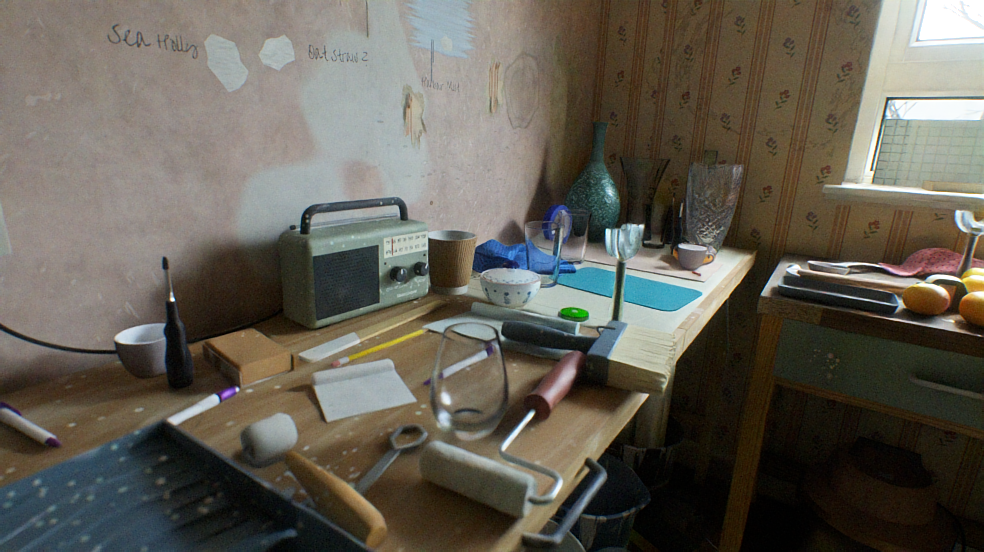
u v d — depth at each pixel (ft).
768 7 4.462
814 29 4.302
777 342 3.415
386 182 3.253
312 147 2.755
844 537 3.627
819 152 4.450
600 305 3.013
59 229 1.908
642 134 5.323
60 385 1.878
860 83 4.192
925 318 2.983
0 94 1.709
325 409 1.769
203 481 1.270
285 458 1.410
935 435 4.351
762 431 3.583
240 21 2.320
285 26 2.503
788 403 4.994
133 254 2.130
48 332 1.937
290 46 2.542
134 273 2.146
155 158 2.134
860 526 3.535
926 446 4.403
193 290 2.364
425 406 1.825
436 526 1.266
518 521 1.300
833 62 4.270
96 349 2.080
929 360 2.945
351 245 2.510
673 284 3.517
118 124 2.004
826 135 4.396
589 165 4.739
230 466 1.253
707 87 4.873
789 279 3.569
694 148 5.049
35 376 1.927
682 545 4.362
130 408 1.743
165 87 2.117
